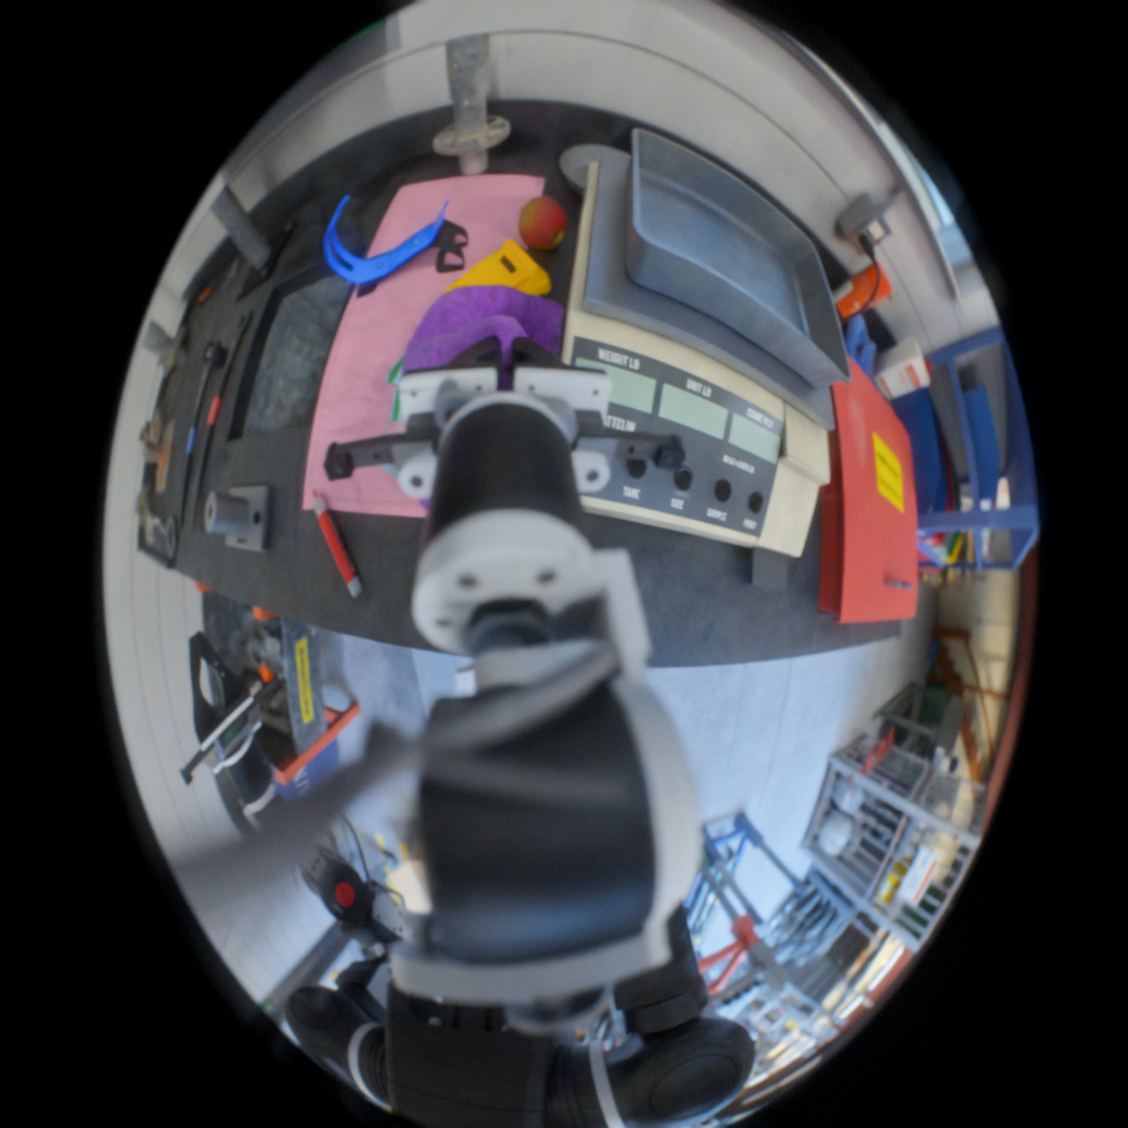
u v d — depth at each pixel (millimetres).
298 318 323
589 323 209
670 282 178
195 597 420
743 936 629
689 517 271
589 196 208
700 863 1092
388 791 1087
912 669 1950
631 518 287
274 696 728
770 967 424
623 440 131
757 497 266
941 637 2036
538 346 155
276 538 246
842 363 186
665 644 321
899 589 363
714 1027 56
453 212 272
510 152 281
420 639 281
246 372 226
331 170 179
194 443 187
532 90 180
